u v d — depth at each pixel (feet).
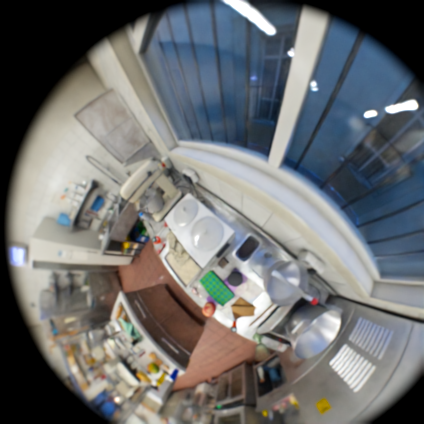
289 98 0.167
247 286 1.524
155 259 4.378
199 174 1.475
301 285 0.835
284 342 0.866
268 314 1.310
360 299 0.523
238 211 1.751
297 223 0.786
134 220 3.086
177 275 1.552
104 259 1.849
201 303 1.400
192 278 1.567
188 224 1.466
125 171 2.173
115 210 2.415
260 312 1.336
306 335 0.758
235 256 1.518
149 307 1.822
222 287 1.474
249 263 1.674
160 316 1.878
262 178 0.861
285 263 1.027
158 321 1.623
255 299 1.432
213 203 2.096
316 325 0.816
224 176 0.999
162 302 2.554
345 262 0.555
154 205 1.561
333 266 0.744
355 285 0.514
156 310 1.969
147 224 1.976
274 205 0.845
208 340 2.796
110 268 2.986
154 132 0.855
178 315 2.586
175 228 1.448
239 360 2.179
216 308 1.368
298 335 0.577
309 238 0.796
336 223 0.642
